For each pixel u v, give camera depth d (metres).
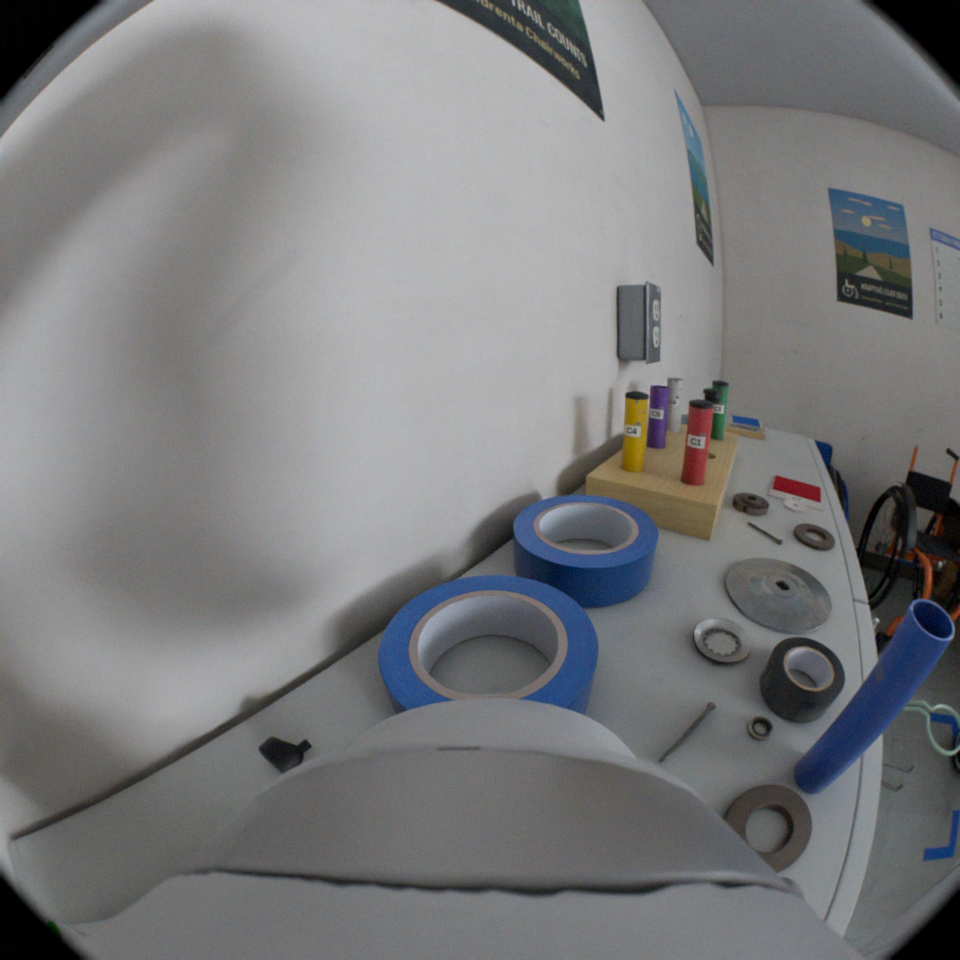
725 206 1.323
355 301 0.196
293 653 0.209
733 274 1.460
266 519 0.184
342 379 0.203
